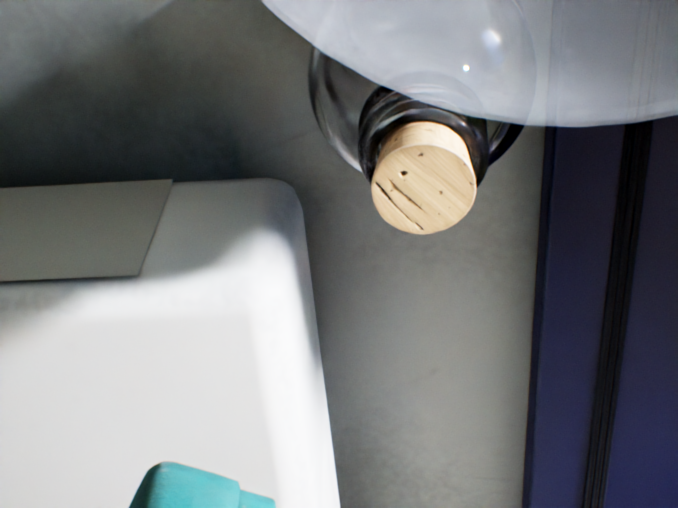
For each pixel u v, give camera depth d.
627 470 0.295
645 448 0.290
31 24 0.252
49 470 0.244
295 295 0.233
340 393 0.309
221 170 0.271
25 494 0.248
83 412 0.234
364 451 0.320
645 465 0.293
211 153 0.269
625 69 0.232
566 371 0.277
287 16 0.248
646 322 0.268
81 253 0.229
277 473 0.241
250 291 0.217
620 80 0.234
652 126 0.238
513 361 0.300
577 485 0.299
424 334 0.296
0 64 0.258
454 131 0.160
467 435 0.315
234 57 0.255
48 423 0.236
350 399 0.310
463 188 0.155
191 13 0.249
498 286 0.286
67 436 0.238
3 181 0.276
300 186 0.273
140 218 0.239
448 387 0.306
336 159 0.268
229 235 0.231
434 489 0.327
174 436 0.236
